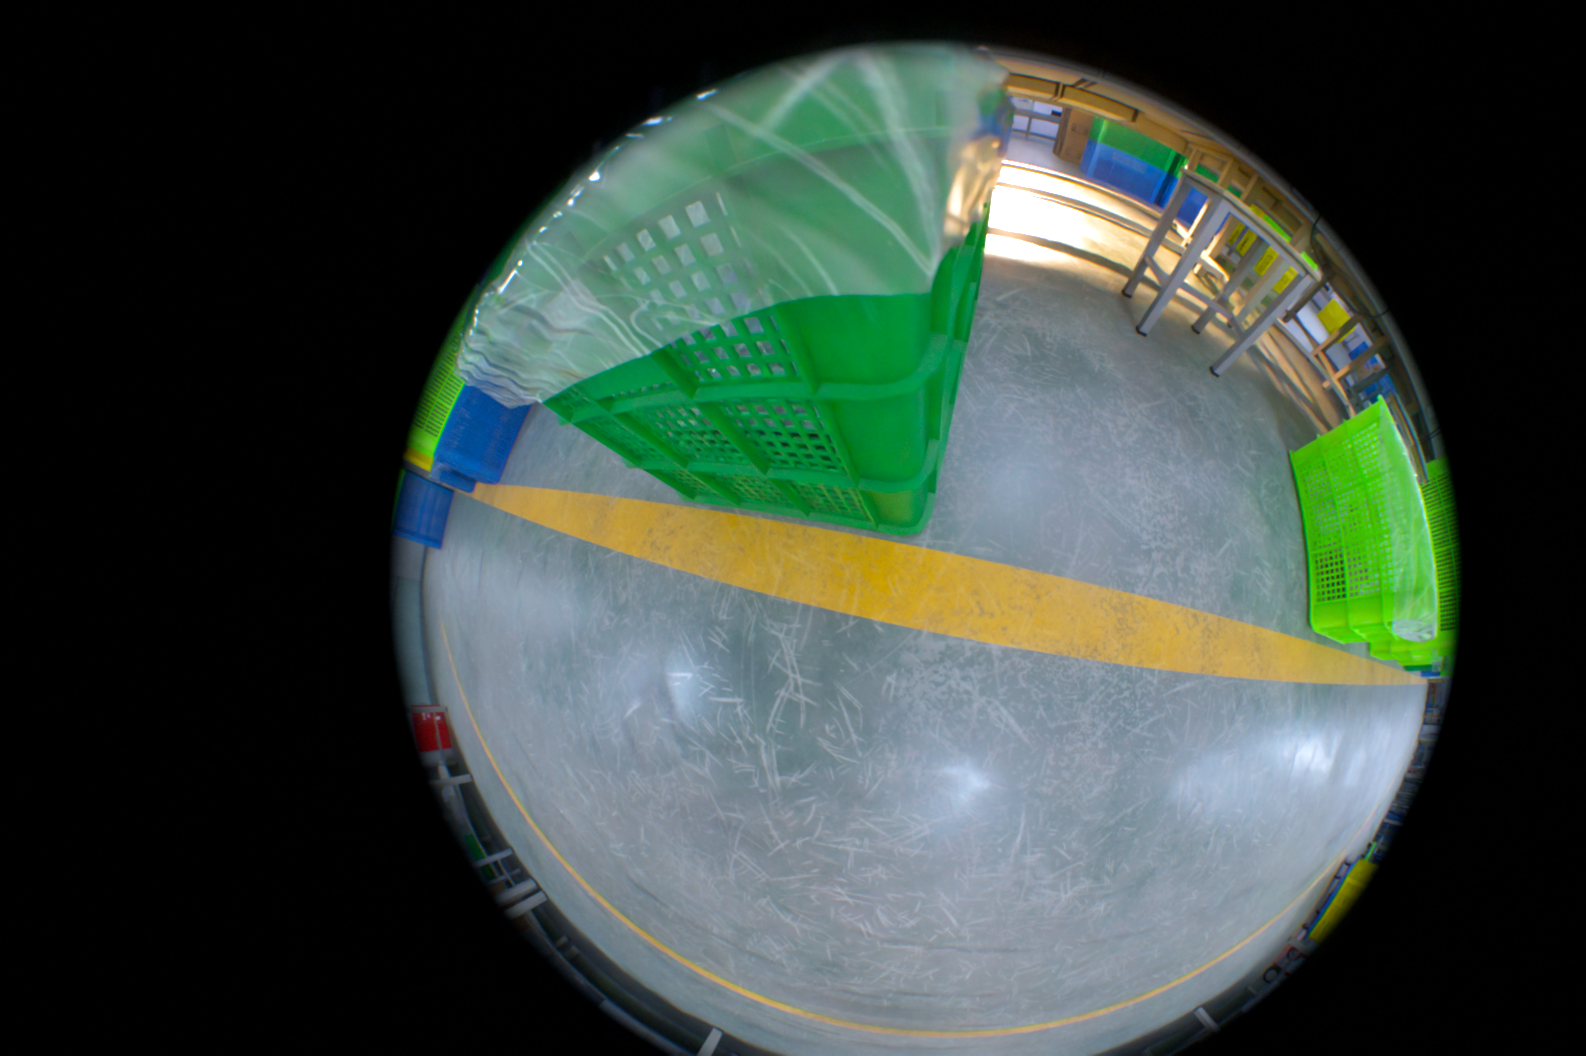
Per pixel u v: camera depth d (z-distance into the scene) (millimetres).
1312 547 399
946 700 389
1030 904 330
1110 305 517
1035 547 419
